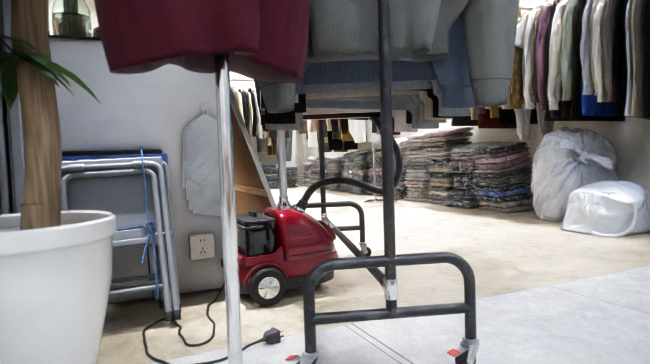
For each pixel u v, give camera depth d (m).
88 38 1.567
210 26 0.736
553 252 2.250
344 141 6.475
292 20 0.830
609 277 1.795
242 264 1.586
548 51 3.175
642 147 3.153
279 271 1.599
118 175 1.512
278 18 0.816
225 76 0.806
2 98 1.273
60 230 0.952
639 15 2.681
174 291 1.444
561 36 3.110
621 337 1.234
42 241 0.928
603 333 1.264
